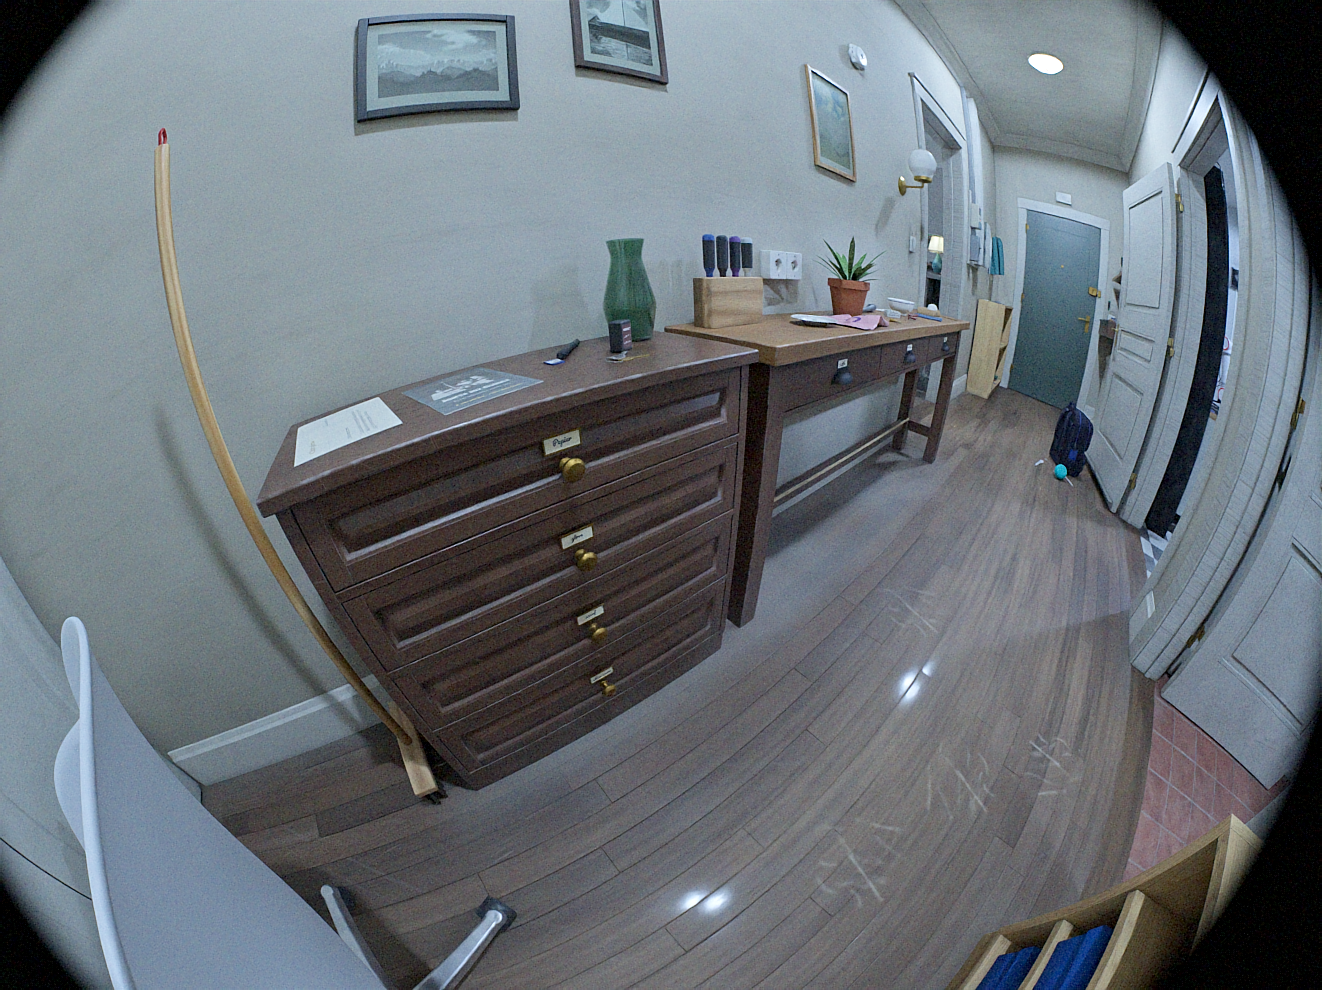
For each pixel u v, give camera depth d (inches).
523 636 25.93
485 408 18.88
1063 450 65.61
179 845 3.24
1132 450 43.22
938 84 46.80
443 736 25.06
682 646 37.69
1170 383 29.84
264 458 22.27
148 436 15.77
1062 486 61.71
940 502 62.14
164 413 16.21
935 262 97.35
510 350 30.28
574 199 27.28
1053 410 105.84
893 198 50.87
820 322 35.13
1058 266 84.83
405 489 17.69
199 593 21.36
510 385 21.89
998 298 115.16
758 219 37.77
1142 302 35.07
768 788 28.92
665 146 28.64
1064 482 62.98
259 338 19.14
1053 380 106.33
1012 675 31.42
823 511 63.33
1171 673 18.38
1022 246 94.61
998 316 97.22
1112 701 22.03
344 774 29.88
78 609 12.94
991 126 69.65
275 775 27.84
